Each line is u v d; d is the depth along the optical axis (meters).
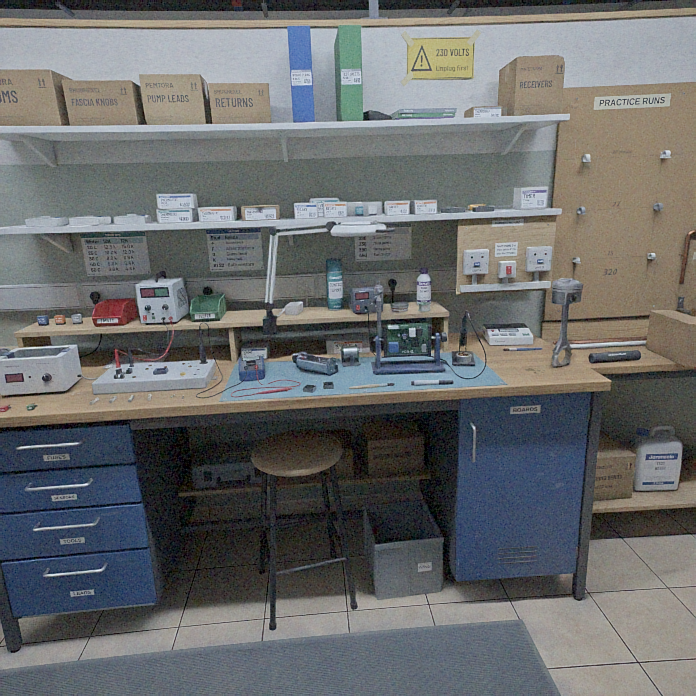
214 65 2.010
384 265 2.261
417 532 2.243
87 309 2.218
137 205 2.122
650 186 2.222
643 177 2.210
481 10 4.461
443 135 2.137
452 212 2.005
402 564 1.981
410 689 1.650
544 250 2.010
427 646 1.798
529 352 2.037
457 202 2.213
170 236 2.163
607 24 2.077
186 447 2.356
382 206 2.194
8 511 1.718
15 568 1.774
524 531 1.888
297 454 1.854
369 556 2.122
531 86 1.895
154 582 1.855
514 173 2.199
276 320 1.991
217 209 1.950
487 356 2.005
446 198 2.205
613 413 2.534
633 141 2.168
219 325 1.979
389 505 2.189
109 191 2.101
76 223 1.936
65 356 1.775
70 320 2.104
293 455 1.848
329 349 2.096
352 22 1.997
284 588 2.085
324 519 2.169
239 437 2.424
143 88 1.811
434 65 2.062
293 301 2.273
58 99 1.803
